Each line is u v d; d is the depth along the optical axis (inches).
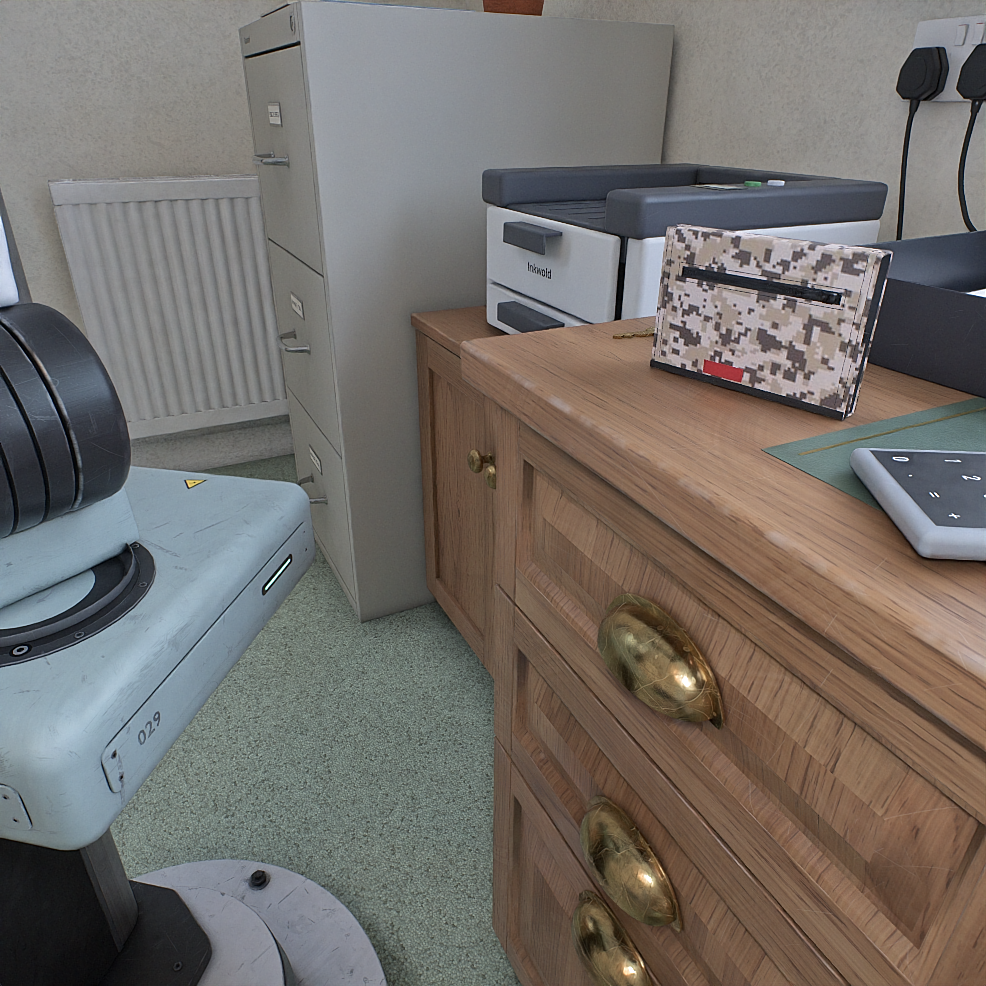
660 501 13.80
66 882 25.33
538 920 27.24
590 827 19.67
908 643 9.60
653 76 48.59
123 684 15.01
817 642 12.07
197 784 43.23
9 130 61.57
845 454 14.00
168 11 62.99
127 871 38.30
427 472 51.02
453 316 46.44
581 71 46.26
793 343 15.69
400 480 52.95
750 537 11.84
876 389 17.31
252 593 19.55
